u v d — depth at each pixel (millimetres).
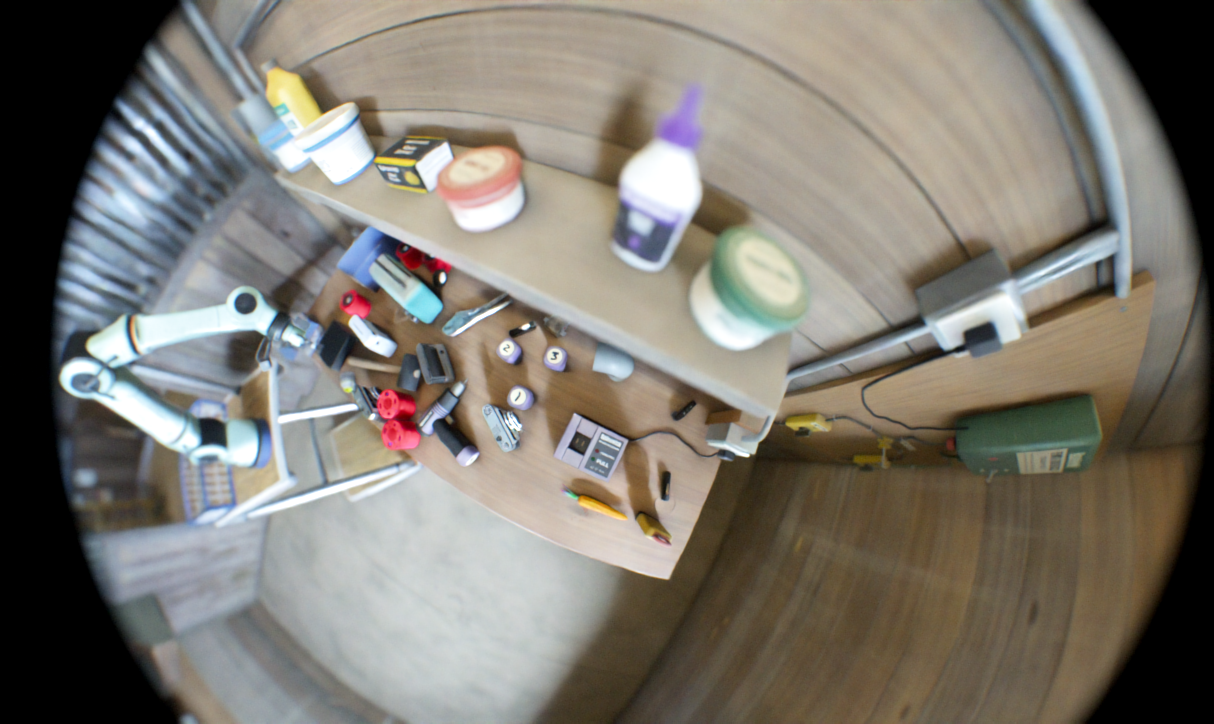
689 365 231
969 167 62
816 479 1017
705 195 249
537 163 277
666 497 588
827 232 208
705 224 288
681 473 643
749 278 178
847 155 130
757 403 236
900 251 167
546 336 677
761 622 742
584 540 543
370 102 177
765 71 105
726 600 1024
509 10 88
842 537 700
